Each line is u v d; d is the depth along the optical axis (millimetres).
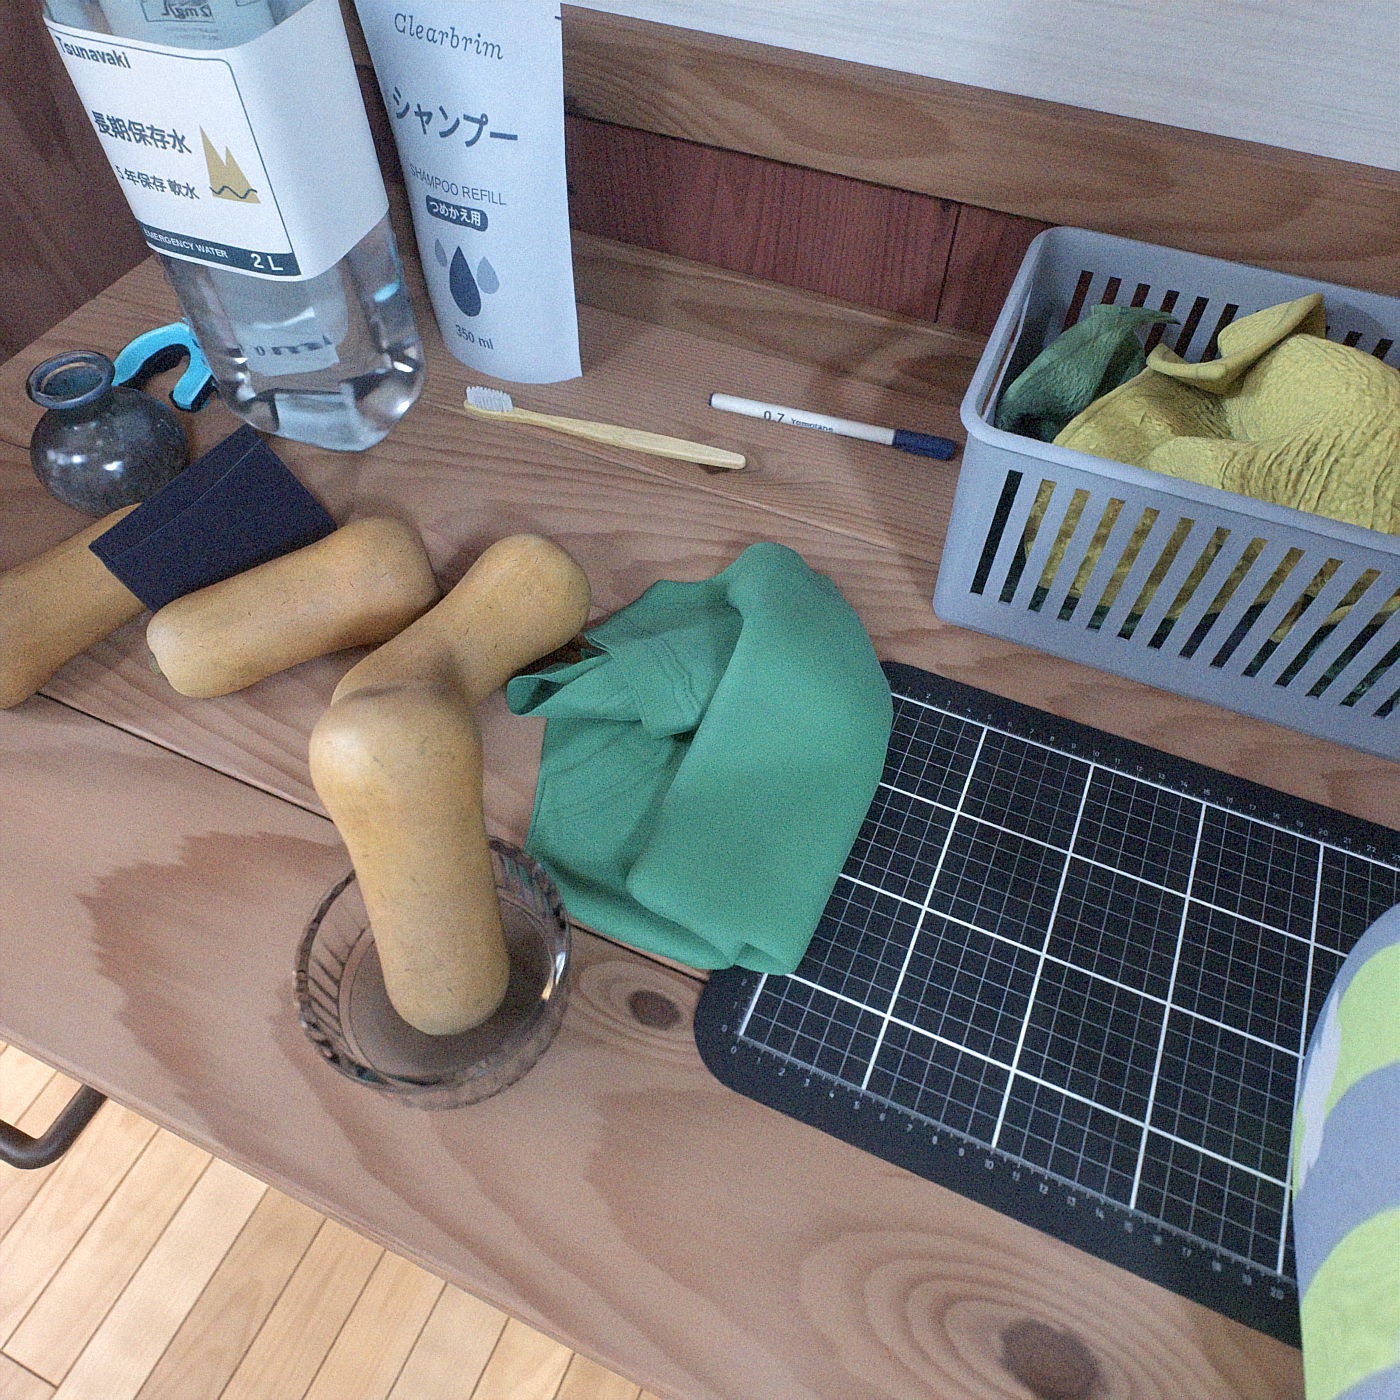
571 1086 388
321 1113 382
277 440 600
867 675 472
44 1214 1098
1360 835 450
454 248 571
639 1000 408
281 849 445
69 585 473
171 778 465
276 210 466
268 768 469
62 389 518
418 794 336
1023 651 512
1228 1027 401
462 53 500
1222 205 481
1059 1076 389
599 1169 371
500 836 450
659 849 417
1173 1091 386
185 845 446
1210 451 430
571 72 564
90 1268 1069
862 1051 394
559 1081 389
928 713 487
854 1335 342
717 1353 339
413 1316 1046
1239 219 483
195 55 413
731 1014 402
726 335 654
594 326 667
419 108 528
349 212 502
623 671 467
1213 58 455
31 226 715
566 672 463
